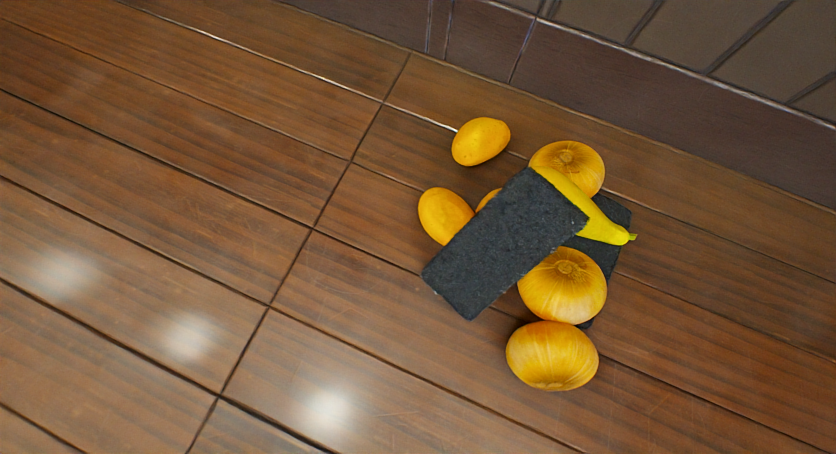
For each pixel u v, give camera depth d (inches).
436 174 18.66
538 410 15.11
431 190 16.01
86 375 14.90
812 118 15.01
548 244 13.50
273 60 20.83
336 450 14.35
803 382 15.84
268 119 19.39
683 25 13.95
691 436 14.96
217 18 21.66
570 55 17.24
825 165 16.66
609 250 16.94
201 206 17.60
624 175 19.05
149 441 14.19
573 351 12.69
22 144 18.37
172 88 19.96
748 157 18.17
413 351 15.72
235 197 17.82
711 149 18.72
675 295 17.01
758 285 17.29
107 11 21.58
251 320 15.90
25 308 15.69
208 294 16.20
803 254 17.92
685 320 16.60
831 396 15.68
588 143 19.64
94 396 14.65
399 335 15.93
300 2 21.58
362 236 17.39
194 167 18.29
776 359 16.14
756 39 13.28
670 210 18.47
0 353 15.03
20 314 15.60
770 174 18.53
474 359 15.70
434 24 18.95
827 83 13.56
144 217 17.30
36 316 15.60
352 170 18.56
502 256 14.31
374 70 20.75
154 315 15.81
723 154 18.68
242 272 16.59
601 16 15.00
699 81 15.66
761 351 16.24
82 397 14.61
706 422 15.16
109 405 14.56
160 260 16.63
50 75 19.87
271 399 14.88
